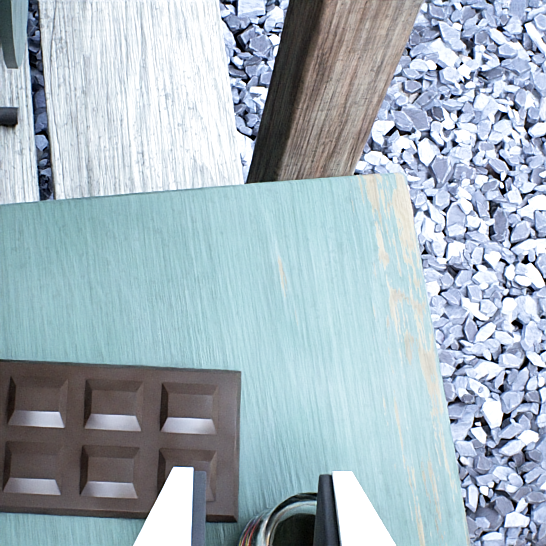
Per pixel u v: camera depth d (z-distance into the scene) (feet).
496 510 3.995
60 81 3.528
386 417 1.945
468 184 4.349
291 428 1.927
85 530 1.854
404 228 2.042
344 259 2.017
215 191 2.033
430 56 4.468
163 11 3.623
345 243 2.026
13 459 1.850
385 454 1.928
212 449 1.893
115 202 2.013
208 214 2.020
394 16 2.231
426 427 1.946
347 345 1.975
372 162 4.332
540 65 4.585
